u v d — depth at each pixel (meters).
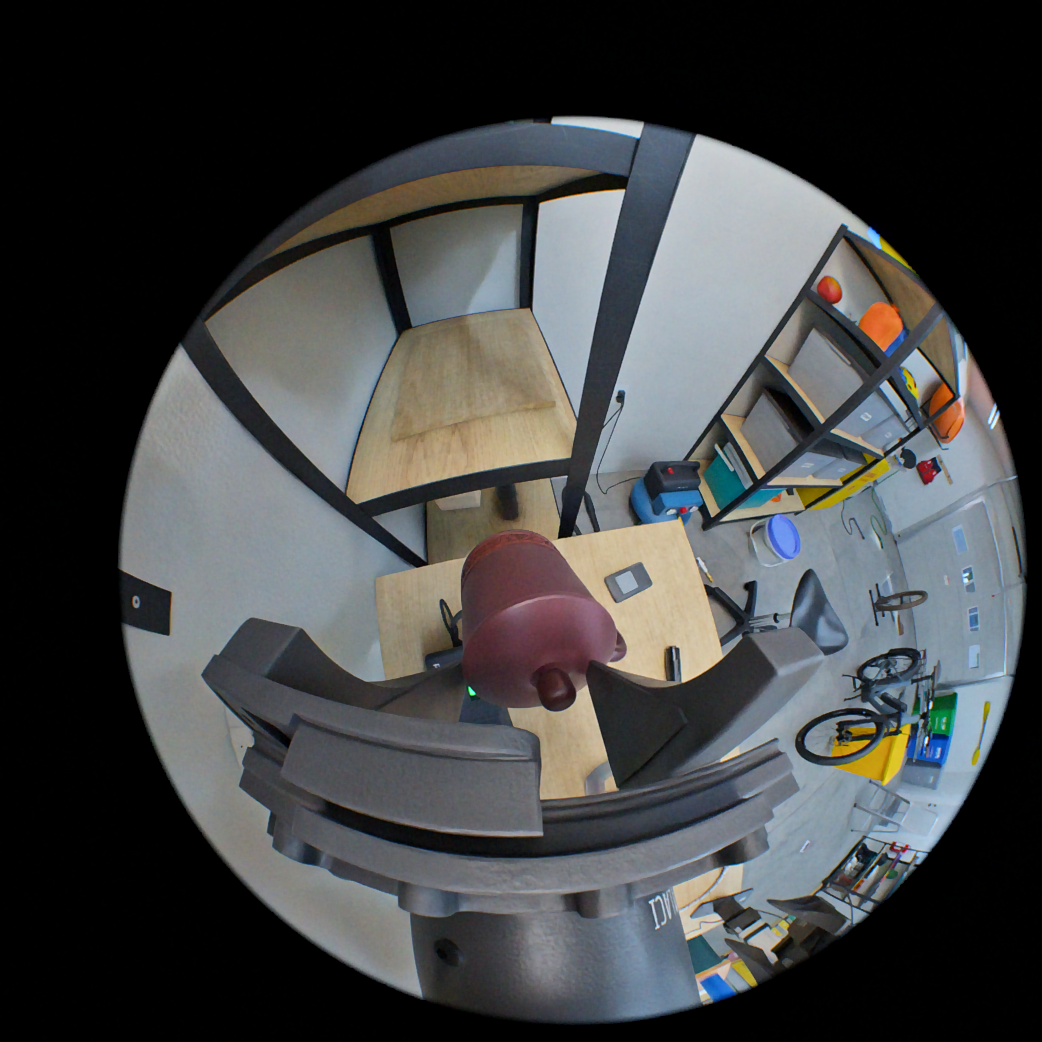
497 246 0.309
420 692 0.071
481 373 0.378
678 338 0.701
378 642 0.354
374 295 0.264
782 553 1.303
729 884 0.249
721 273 0.398
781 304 0.452
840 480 1.233
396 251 0.213
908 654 0.965
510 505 0.630
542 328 0.618
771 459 0.980
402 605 0.376
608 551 0.444
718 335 0.672
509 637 0.112
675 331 0.670
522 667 0.120
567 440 0.362
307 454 0.212
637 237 0.079
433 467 0.325
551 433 0.363
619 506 1.520
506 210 0.201
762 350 0.698
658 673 0.395
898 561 2.076
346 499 0.269
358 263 0.150
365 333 0.289
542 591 0.119
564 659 0.125
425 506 0.683
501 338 0.424
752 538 1.544
